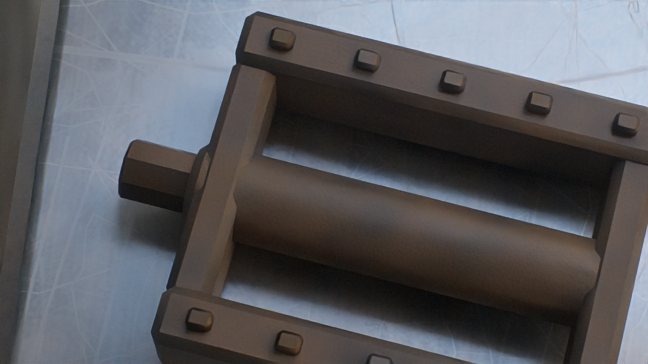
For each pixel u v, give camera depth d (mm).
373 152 404
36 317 391
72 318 391
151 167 380
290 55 382
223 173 376
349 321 392
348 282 395
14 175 609
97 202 400
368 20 414
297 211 374
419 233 373
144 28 412
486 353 390
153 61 410
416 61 382
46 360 389
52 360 389
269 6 414
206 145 383
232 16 414
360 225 374
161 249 396
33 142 617
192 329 363
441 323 392
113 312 392
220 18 413
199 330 363
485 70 382
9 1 576
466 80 380
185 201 379
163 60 410
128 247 397
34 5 618
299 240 376
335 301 393
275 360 362
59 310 392
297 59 382
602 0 416
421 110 382
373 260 375
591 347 366
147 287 394
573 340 369
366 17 414
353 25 413
